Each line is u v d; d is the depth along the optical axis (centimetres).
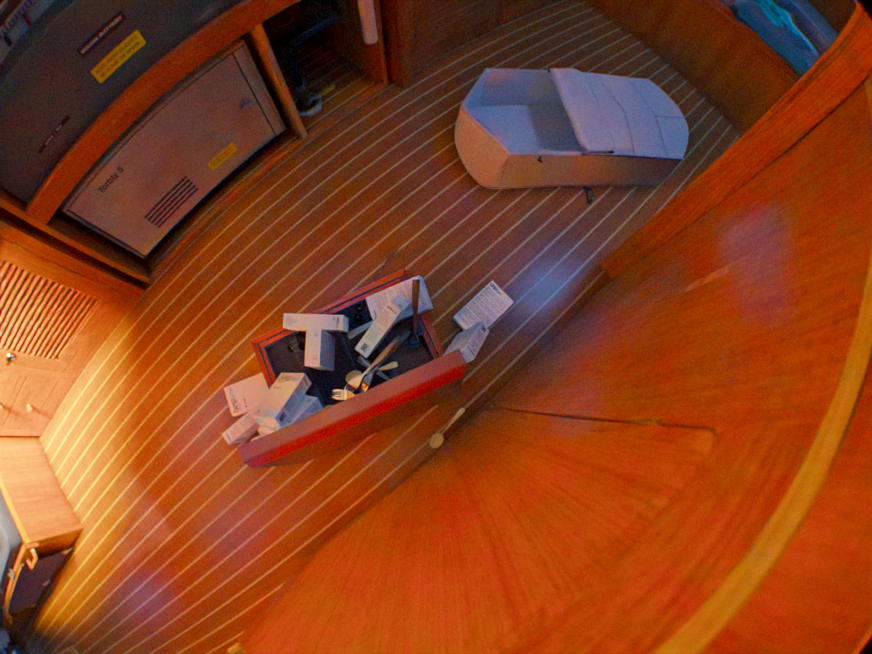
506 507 33.6
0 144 37.6
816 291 16.0
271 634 45.2
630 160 106.7
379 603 32.9
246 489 106.9
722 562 10.1
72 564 97.4
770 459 11.9
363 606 34.8
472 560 28.5
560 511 25.1
